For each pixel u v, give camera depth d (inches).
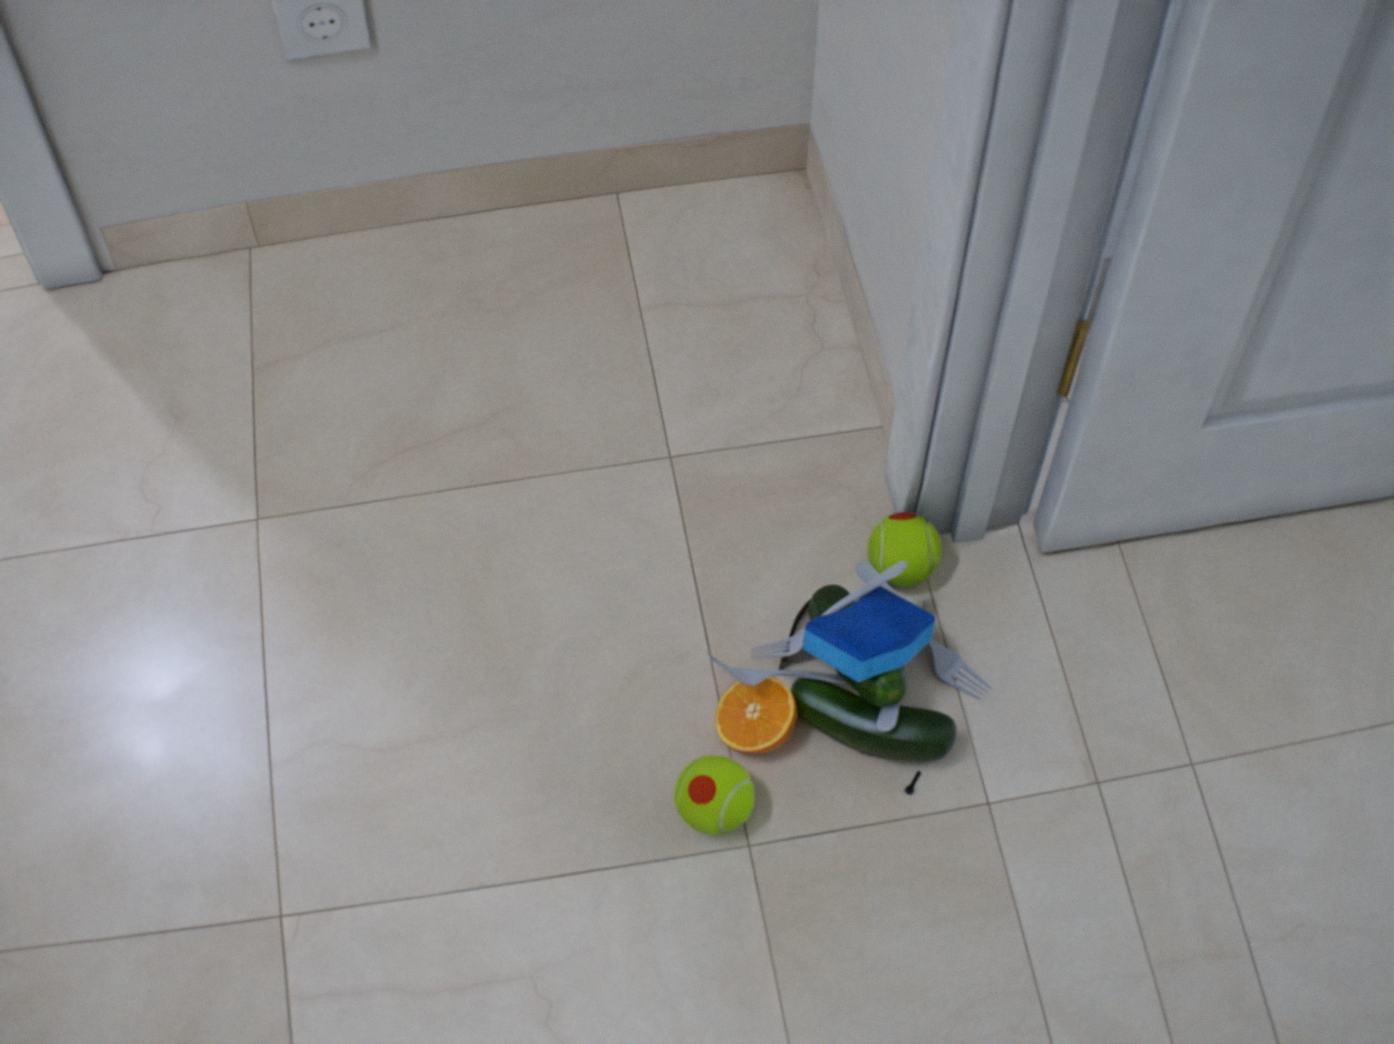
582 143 68.03
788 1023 52.55
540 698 58.58
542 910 54.56
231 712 58.27
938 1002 52.86
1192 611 60.26
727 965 53.57
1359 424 57.32
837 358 66.21
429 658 59.39
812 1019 52.61
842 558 61.48
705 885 55.01
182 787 56.76
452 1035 52.33
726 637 59.81
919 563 58.99
